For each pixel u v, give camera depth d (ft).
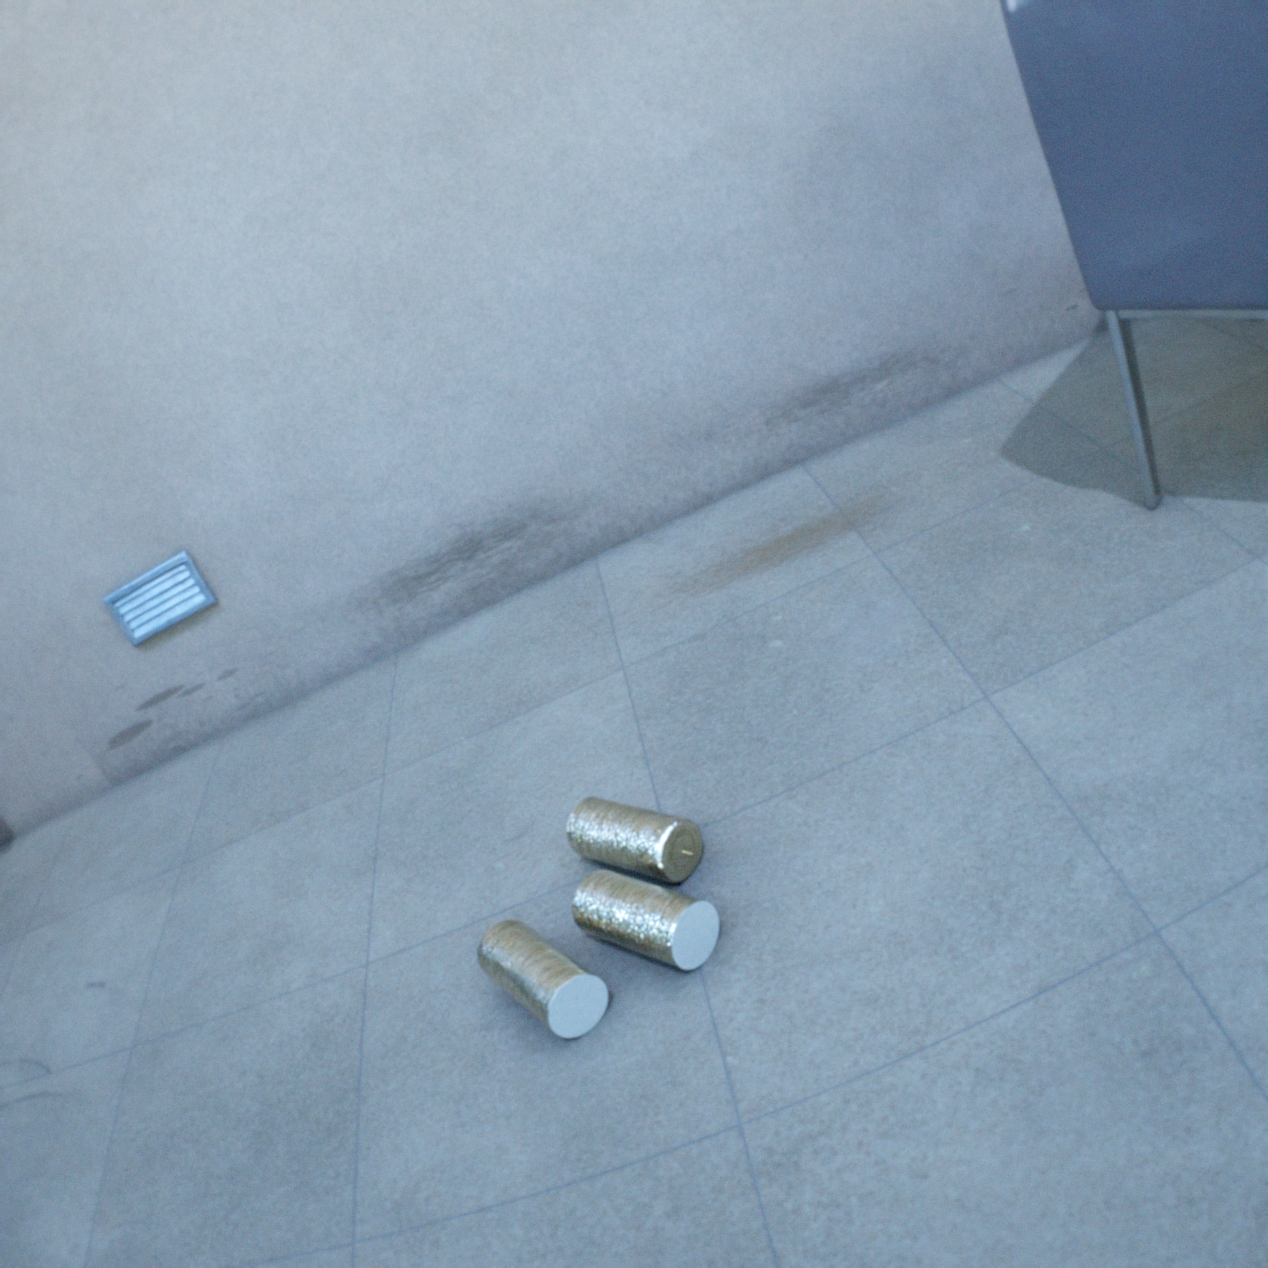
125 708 6.273
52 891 5.683
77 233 4.926
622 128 5.148
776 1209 2.517
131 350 5.285
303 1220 3.035
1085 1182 2.193
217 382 5.455
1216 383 4.939
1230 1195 1.961
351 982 3.986
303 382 5.536
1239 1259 1.813
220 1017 4.108
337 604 6.166
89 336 5.202
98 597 5.909
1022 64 3.381
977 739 3.690
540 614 5.926
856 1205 2.431
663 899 3.377
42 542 5.692
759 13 4.928
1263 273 3.215
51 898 5.615
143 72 4.593
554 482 6.013
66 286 5.048
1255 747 3.040
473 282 5.428
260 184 5.001
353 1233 2.933
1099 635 3.837
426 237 5.278
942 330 5.885
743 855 3.724
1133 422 4.123
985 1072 2.600
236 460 5.675
